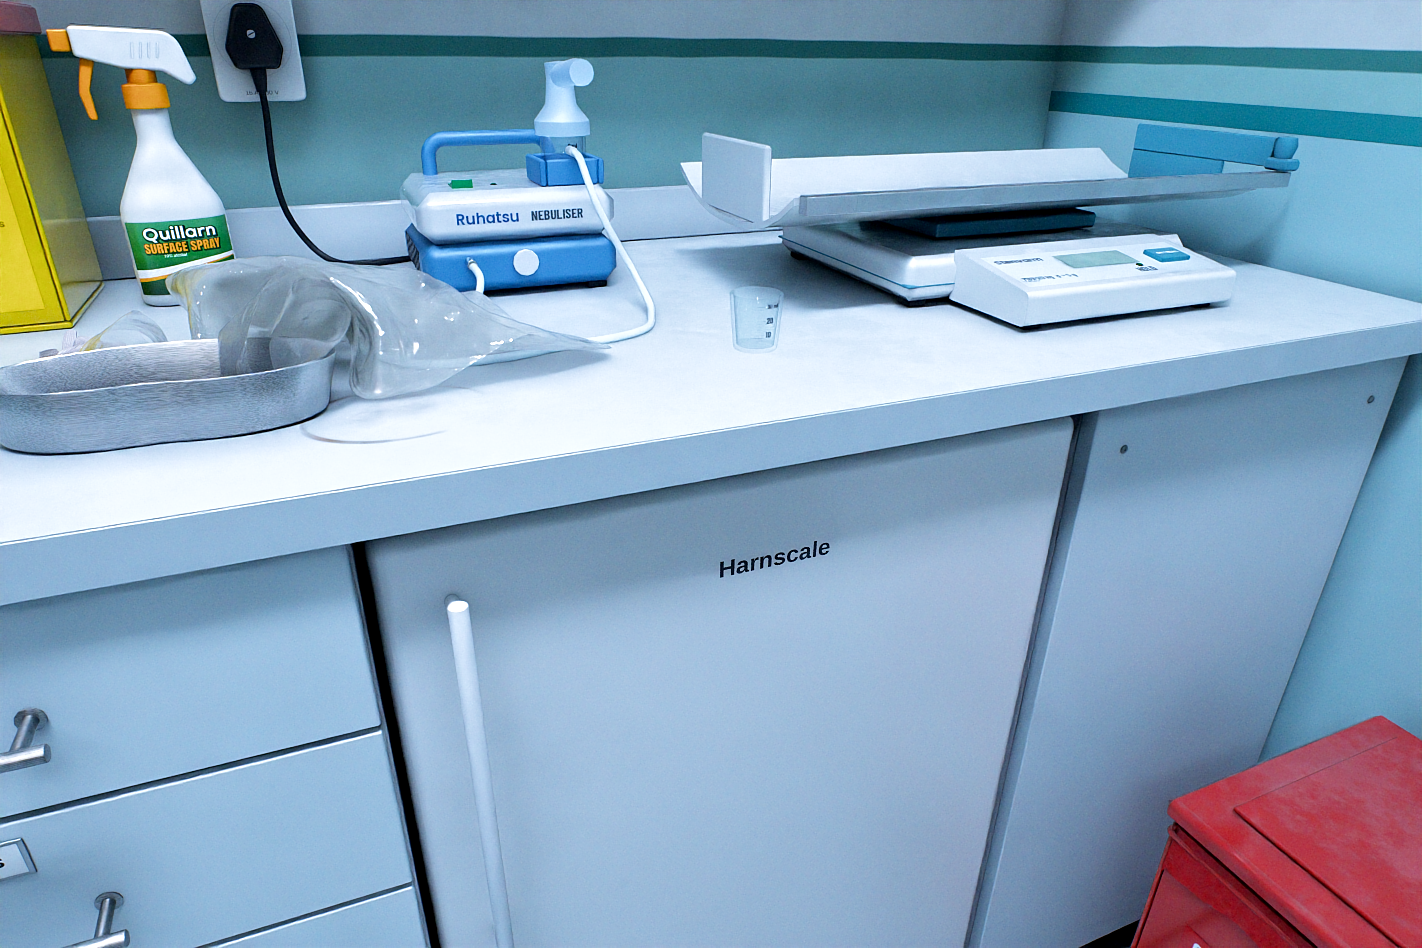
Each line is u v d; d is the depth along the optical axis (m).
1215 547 0.853
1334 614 0.983
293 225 0.878
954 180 0.992
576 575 0.573
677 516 0.585
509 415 0.556
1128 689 0.896
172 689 0.482
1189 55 1.034
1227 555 0.867
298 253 0.918
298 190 0.924
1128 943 1.214
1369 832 0.769
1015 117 1.231
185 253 0.766
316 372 0.533
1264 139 0.899
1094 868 1.027
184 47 0.837
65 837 0.493
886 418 0.584
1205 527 0.833
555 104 0.789
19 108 0.672
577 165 0.800
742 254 0.993
